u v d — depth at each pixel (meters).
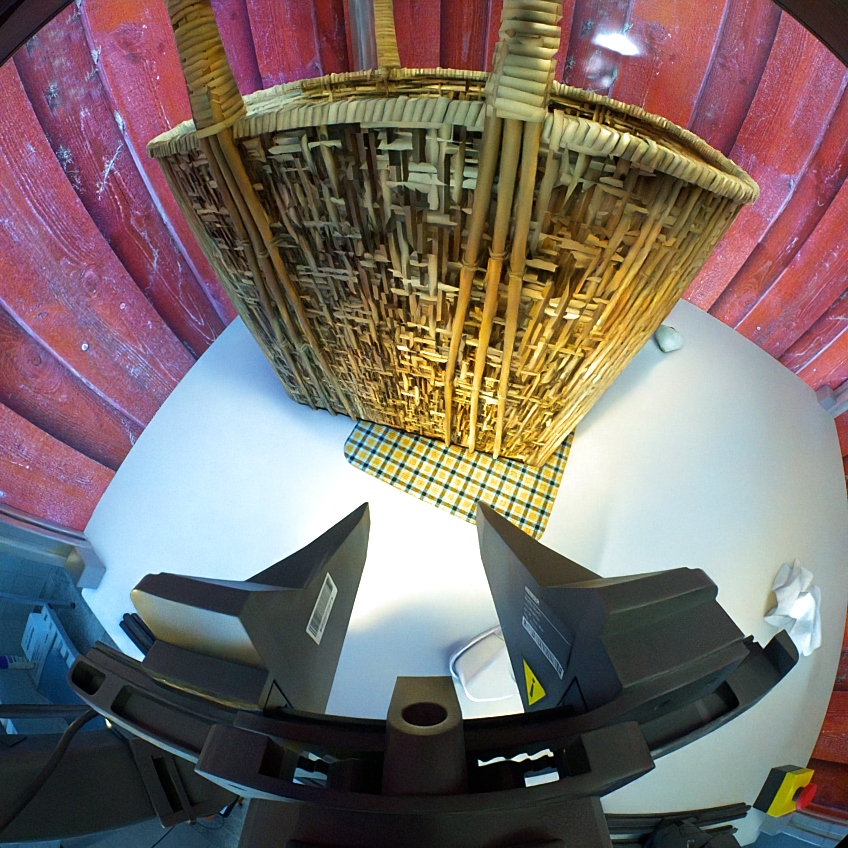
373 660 0.243
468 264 0.121
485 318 0.149
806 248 0.240
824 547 0.238
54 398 0.214
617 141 0.063
